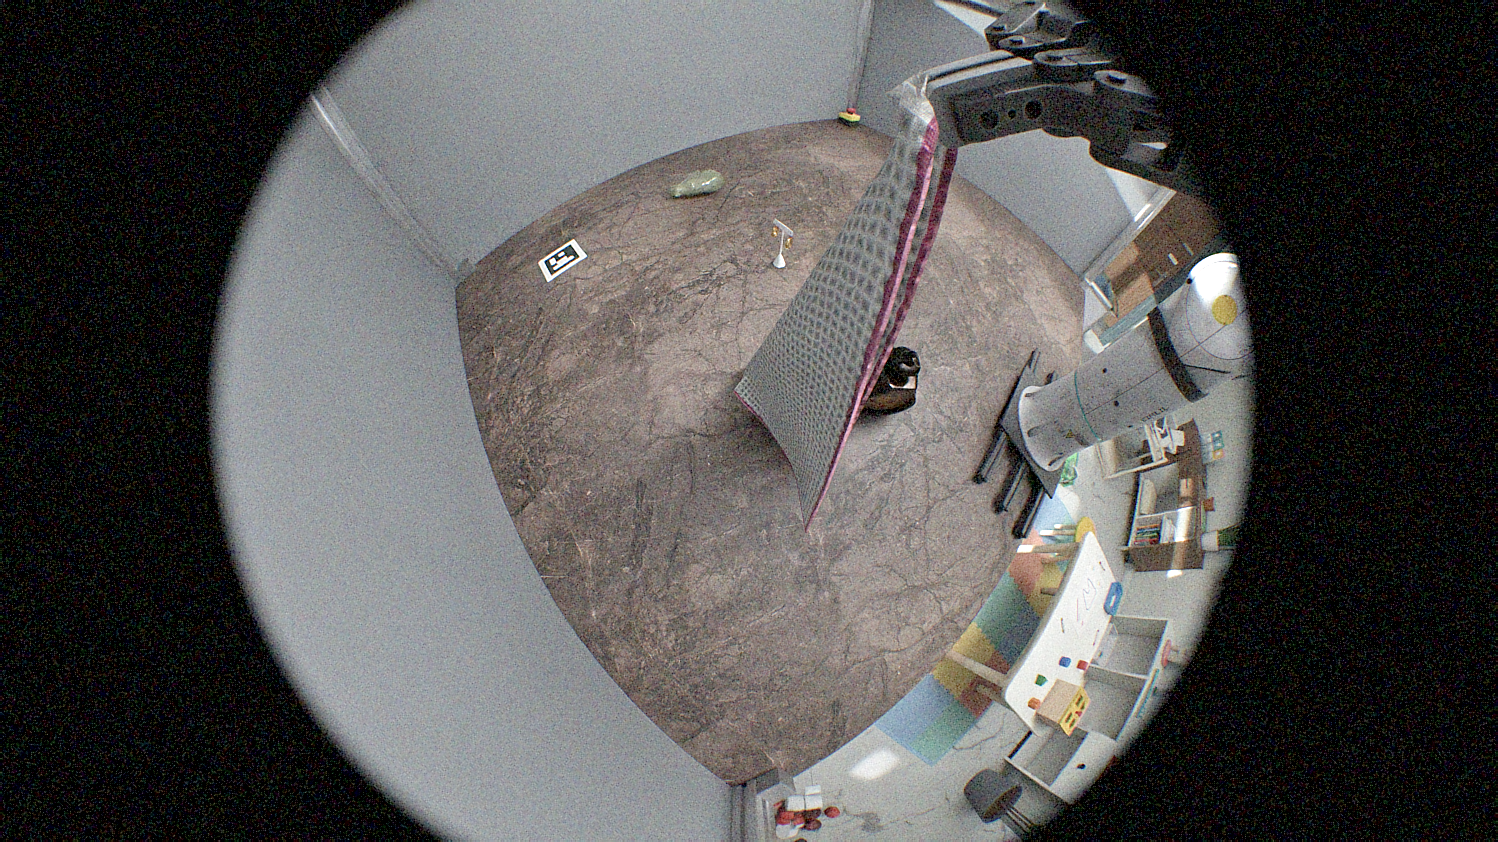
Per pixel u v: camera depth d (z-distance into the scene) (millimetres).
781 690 261
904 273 104
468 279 558
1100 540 922
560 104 410
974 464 359
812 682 263
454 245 496
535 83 326
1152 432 678
